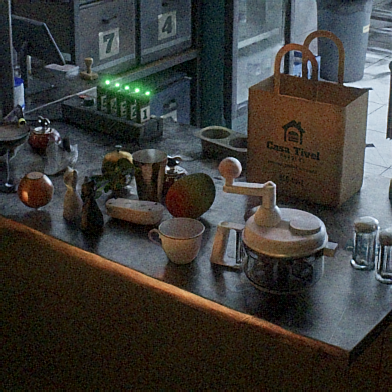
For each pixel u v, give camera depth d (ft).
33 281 7.708
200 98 14.923
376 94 18.858
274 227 5.452
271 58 16.261
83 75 9.878
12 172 7.143
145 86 14.112
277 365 6.231
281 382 6.245
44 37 9.146
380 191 7.081
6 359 8.263
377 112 17.787
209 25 14.649
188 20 14.419
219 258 5.714
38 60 10.547
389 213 6.700
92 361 7.477
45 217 6.384
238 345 6.414
